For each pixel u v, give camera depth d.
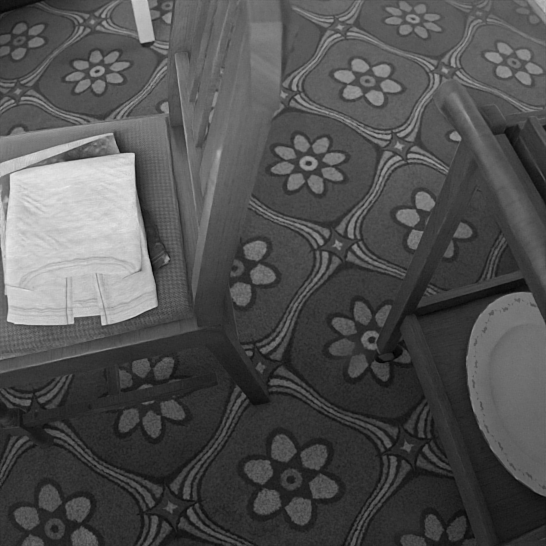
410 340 0.952
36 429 1.050
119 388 1.011
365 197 1.389
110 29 1.657
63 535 1.040
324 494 1.089
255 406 1.167
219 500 1.082
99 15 1.689
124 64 1.586
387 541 1.048
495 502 0.844
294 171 1.420
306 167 1.426
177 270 0.789
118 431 1.138
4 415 0.903
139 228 0.778
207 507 1.076
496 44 1.652
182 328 0.776
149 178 0.849
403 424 1.151
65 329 0.748
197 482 1.097
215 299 0.713
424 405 1.169
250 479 1.102
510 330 0.956
